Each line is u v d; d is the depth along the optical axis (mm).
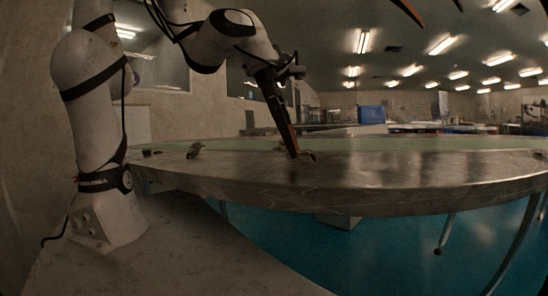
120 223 216
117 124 238
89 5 131
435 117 6013
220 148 652
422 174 200
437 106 1565
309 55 4422
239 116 2795
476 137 447
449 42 2001
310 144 598
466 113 6722
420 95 8321
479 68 2486
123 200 234
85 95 158
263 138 966
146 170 406
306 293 149
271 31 3004
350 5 1970
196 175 313
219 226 306
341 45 3620
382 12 1959
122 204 230
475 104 6072
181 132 1731
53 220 456
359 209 202
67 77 116
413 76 5509
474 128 1268
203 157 491
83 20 136
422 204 163
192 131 1881
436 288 397
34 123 373
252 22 318
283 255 994
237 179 275
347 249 957
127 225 227
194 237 266
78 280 88
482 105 5291
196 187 319
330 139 704
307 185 229
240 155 487
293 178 262
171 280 160
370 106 2172
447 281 390
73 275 90
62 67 102
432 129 1625
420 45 2743
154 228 279
